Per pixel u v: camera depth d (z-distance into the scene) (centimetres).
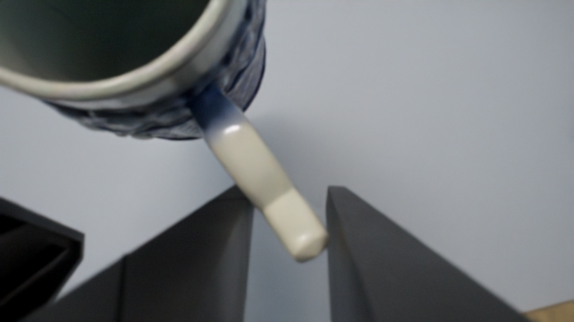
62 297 5.7
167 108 10.3
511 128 30.9
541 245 28.6
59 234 13.7
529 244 28.6
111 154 31.4
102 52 18.4
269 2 34.5
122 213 30.1
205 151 31.2
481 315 5.5
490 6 33.7
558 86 31.7
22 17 12.2
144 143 31.5
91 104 8.7
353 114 31.6
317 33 33.5
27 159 31.5
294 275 28.6
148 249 7.4
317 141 31.1
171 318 5.3
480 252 28.6
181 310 5.4
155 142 31.5
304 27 33.7
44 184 30.9
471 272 28.3
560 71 32.0
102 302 5.6
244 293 10.8
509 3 33.7
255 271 28.7
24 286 11.8
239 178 10.1
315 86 32.3
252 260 28.9
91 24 17.0
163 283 6.2
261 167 10.1
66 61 14.5
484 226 29.1
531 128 30.9
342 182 30.2
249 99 18.7
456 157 30.4
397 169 30.3
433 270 6.8
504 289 27.9
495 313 5.5
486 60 32.4
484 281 28.1
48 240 13.2
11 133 32.1
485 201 29.5
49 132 32.0
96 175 31.0
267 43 33.4
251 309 28.1
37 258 12.7
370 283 6.3
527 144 30.5
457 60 32.5
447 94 31.8
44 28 13.5
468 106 31.5
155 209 30.1
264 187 10.3
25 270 12.2
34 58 12.0
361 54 32.9
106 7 17.6
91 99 8.1
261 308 28.1
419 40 33.1
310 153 30.9
